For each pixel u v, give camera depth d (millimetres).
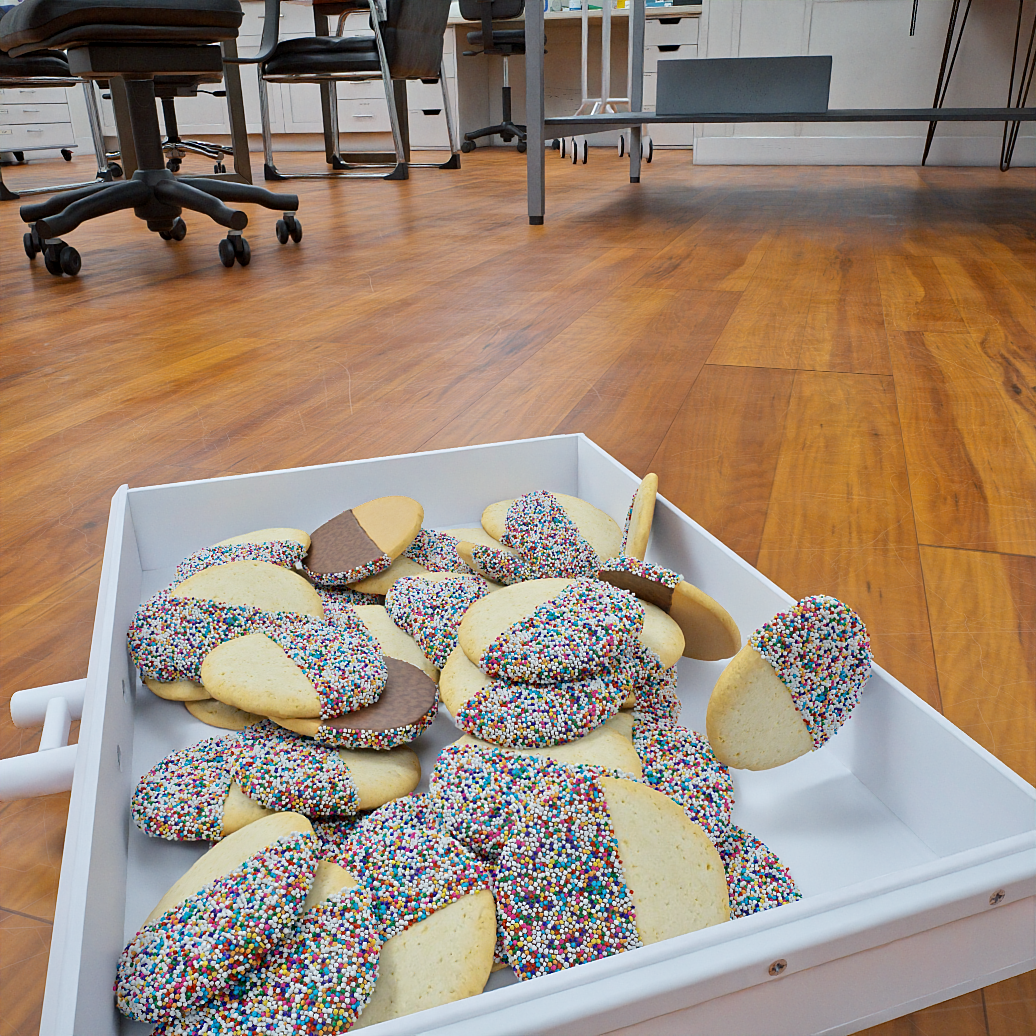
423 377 1011
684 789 345
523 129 5676
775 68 2405
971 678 472
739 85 2444
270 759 361
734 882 329
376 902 299
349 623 469
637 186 3195
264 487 591
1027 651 494
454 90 5756
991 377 973
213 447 815
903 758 366
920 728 354
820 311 1285
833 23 3842
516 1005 241
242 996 276
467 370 1034
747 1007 272
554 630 370
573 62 6036
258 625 440
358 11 4063
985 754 326
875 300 1349
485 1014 239
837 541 621
